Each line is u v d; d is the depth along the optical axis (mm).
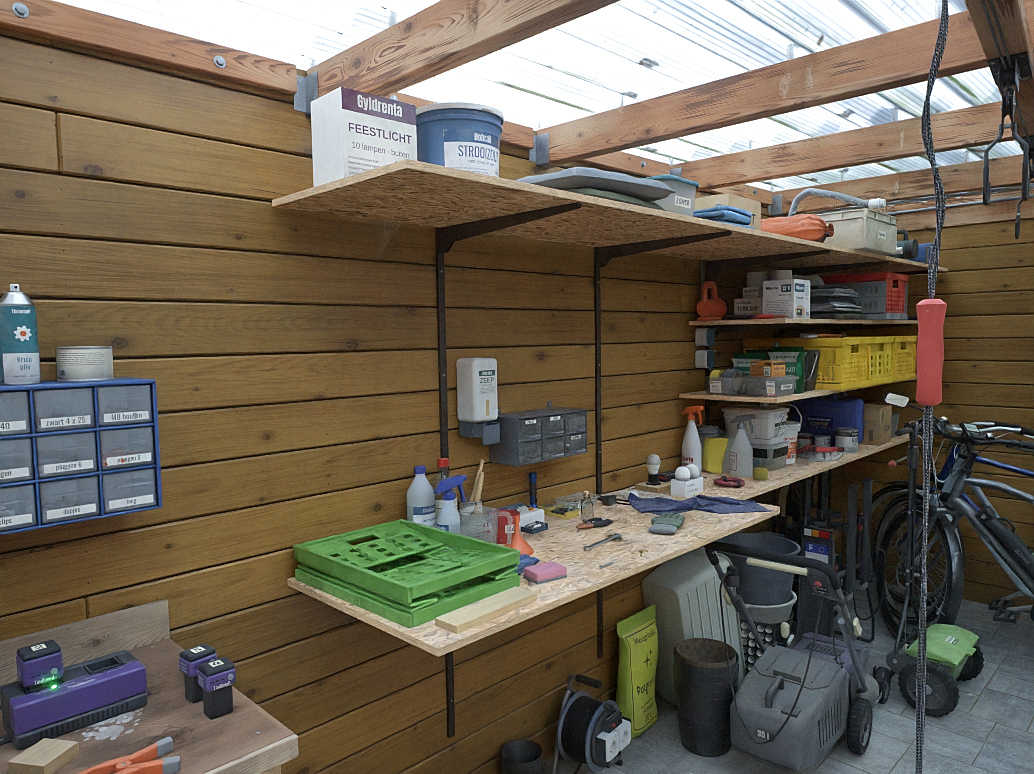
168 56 1610
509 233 2347
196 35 1725
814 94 1851
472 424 2267
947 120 2397
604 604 2896
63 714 1261
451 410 2281
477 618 1559
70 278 1517
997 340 4036
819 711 2445
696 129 2101
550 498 2636
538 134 2495
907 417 4387
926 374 837
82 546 1554
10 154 1434
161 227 1641
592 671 2857
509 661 2517
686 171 3046
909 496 3132
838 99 1850
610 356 2858
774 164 2794
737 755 2708
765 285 3116
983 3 1160
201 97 1693
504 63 1957
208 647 1394
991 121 2315
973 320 4111
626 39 1783
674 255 3081
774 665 2694
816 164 2688
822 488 3641
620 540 2188
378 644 2117
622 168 2815
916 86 2240
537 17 1324
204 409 1737
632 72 2065
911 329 4341
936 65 815
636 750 2751
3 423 1306
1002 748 2726
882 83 1741
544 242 2556
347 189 1616
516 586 1788
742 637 3237
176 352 1676
